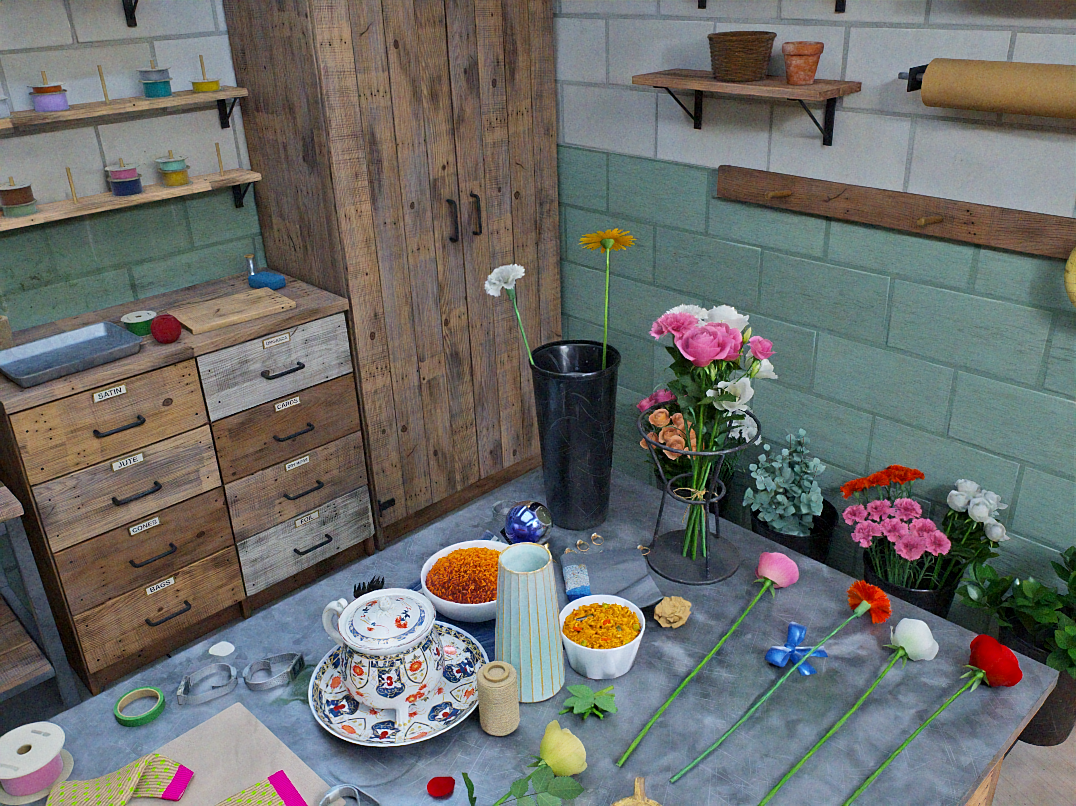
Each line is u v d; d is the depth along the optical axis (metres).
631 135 2.911
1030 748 2.299
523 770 1.140
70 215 2.460
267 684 1.274
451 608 1.349
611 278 3.179
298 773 1.145
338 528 2.957
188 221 2.842
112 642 2.529
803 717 1.202
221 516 2.649
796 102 2.475
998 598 2.230
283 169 2.763
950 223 2.258
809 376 2.727
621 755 1.156
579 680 1.276
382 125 2.637
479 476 3.348
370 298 2.782
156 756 1.143
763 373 1.397
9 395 2.188
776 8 2.428
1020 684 1.242
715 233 2.803
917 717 1.196
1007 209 2.157
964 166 2.215
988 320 2.295
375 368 2.872
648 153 2.886
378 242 2.743
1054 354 2.208
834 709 1.213
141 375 2.365
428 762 1.156
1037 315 2.207
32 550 2.507
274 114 2.696
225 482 2.625
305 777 1.139
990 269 2.251
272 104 2.686
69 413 2.269
